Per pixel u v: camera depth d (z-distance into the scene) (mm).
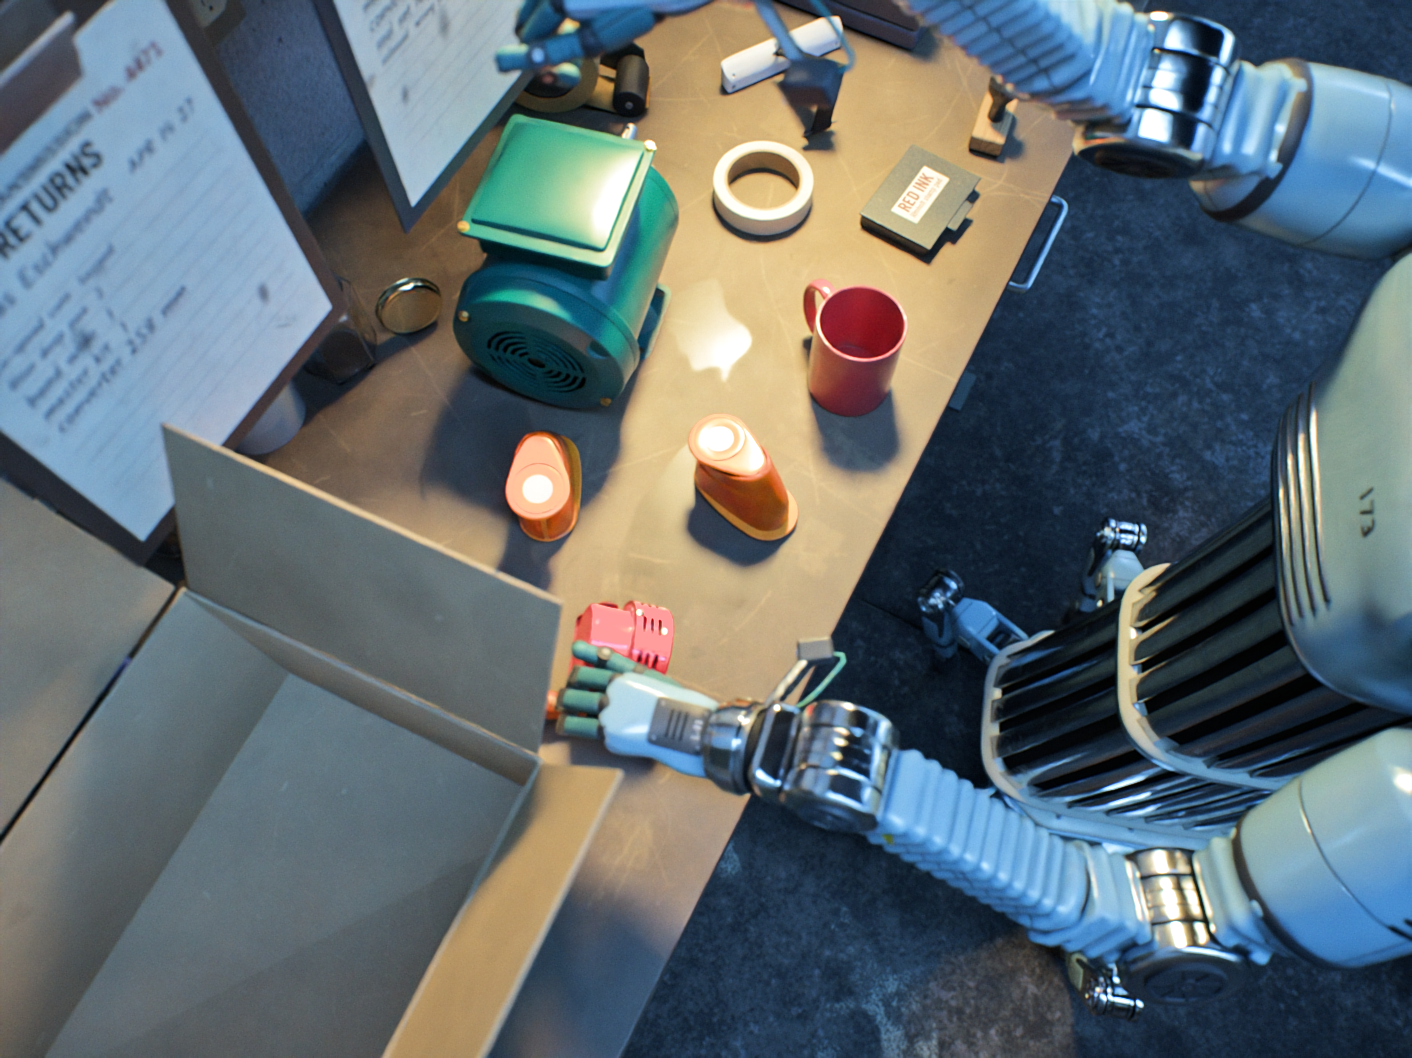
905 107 1147
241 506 632
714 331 1028
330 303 723
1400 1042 1594
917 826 675
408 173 737
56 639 645
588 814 536
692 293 1046
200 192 572
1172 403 2040
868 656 1831
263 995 785
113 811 728
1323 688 879
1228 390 2052
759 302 1043
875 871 1688
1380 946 669
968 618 1593
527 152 852
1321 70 727
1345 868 659
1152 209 2230
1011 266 1062
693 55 1175
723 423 910
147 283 566
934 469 1978
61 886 706
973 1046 1588
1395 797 642
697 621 909
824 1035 1592
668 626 830
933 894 1674
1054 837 748
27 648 632
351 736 863
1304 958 701
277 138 1012
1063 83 657
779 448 977
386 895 814
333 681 781
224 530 652
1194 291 2146
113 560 665
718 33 1189
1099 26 642
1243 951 742
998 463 1984
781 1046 1586
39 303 510
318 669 752
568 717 735
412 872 821
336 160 1106
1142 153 710
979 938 1649
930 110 1145
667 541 939
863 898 1671
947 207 1069
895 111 1144
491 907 583
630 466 969
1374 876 646
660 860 829
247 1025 777
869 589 1881
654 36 1186
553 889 519
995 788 1488
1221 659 994
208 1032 775
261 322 665
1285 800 714
